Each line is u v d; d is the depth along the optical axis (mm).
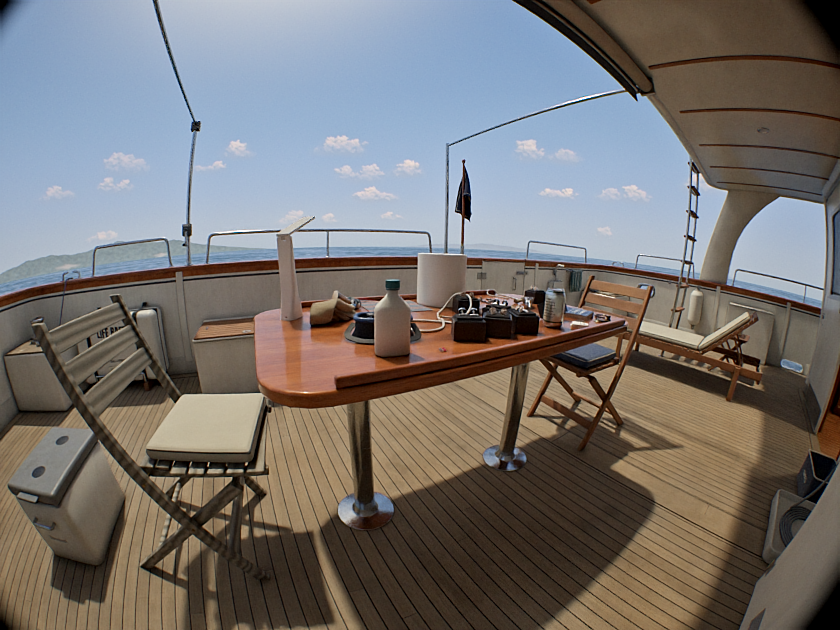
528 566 753
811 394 929
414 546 883
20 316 1069
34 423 903
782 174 1115
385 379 537
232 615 501
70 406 1244
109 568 443
